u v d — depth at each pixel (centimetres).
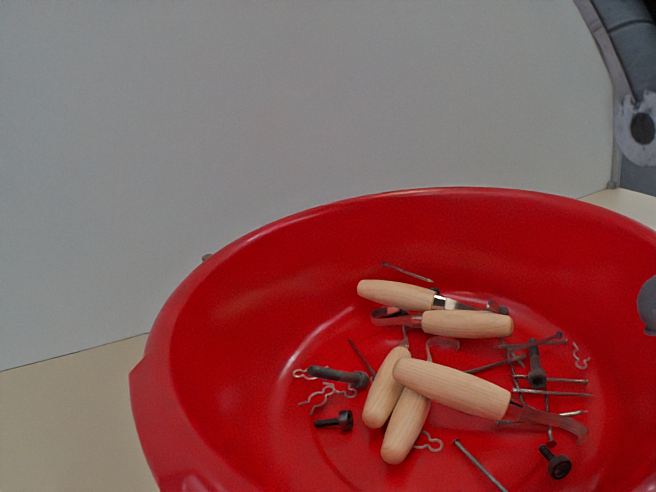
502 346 29.0
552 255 30.3
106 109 34.5
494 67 49.2
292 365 34.3
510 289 35.3
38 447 25.4
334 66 41.7
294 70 40.3
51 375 37.2
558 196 29.1
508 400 21.1
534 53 50.9
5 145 30.9
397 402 24.9
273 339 33.8
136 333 44.5
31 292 37.5
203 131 39.4
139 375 15.3
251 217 44.9
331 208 38.0
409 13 42.0
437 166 51.6
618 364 20.9
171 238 42.3
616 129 7.9
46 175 34.2
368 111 45.2
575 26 52.1
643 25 5.8
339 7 39.1
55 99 31.7
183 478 9.9
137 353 40.6
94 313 41.6
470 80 48.6
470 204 36.2
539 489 17.2
